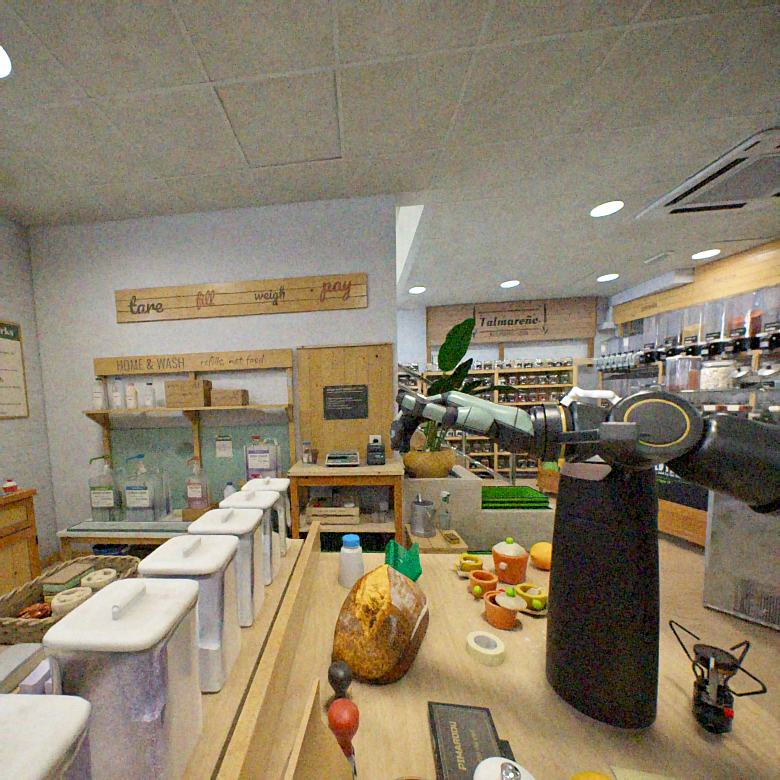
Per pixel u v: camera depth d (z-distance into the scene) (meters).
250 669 0.515
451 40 1.454
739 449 0.293
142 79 1.581
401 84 1.649
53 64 1.500
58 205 2.525
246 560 0.607
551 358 5.547
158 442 2.832
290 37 1.421
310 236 2.590
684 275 4.241
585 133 1.993
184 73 1.559
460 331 2.197
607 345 5.445
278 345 2.685
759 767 0.382
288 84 1.646
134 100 1.688
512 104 1.781
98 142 1.945
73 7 1.291
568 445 0.359
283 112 1.799
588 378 5.515
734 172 2.338
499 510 2.325
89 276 2.797
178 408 2.552
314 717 0.267
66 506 2.998
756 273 3.651
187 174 2.235
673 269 4.255
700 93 1.752
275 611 0.659
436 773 0.386
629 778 0.374
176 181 2.301
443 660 0.553
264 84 1.641
